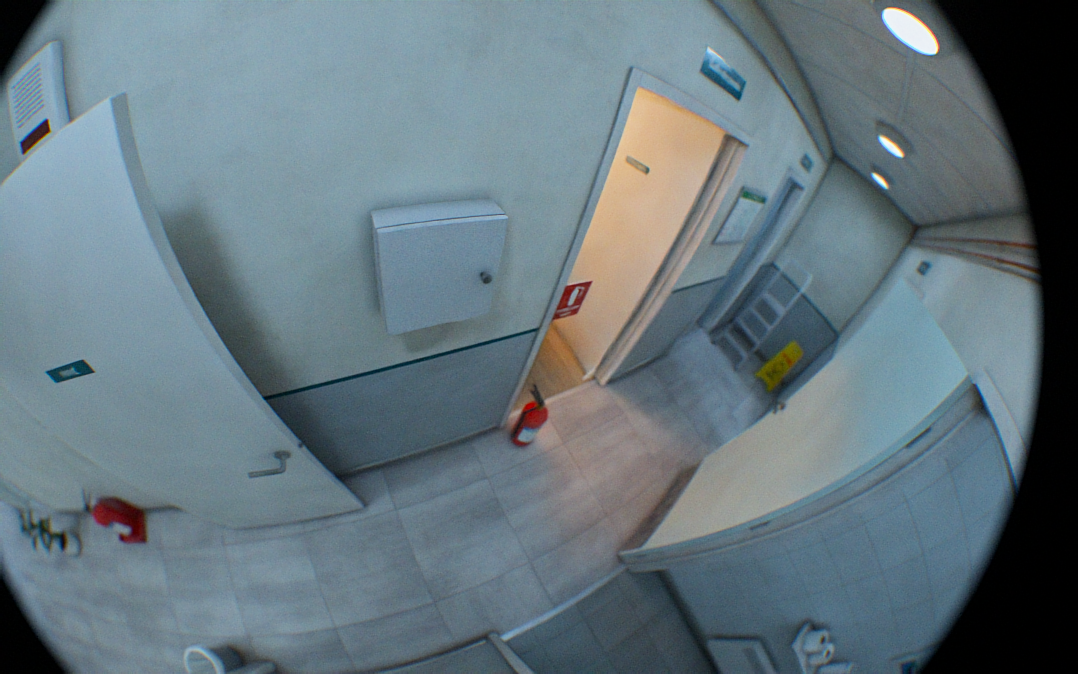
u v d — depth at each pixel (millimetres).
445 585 1318
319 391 995
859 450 429
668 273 1624
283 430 695
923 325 320
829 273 2031
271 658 731
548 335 2714
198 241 459
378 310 861
